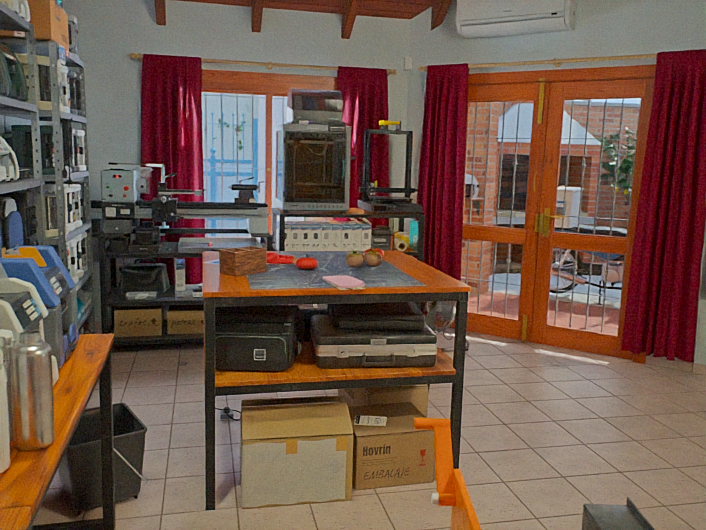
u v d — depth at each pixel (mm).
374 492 2853
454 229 5331
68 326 2229
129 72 5026
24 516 1226
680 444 3445
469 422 3634
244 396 3923
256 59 5220
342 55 5367
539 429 3570
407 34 5460
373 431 2871
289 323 2719
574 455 3272
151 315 4700
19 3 2991
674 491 2953
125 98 5049
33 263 1960
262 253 2938
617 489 2951
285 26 5230
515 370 4550
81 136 4360
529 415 3760
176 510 2673
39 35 3399
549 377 4426
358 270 3077
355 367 2799
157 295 4765
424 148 5433
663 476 3089
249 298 2572
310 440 2699
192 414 3638
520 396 4055
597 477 3055
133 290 4778
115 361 4506
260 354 2698
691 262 4443
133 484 2713
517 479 3009
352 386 2730
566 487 2952
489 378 4368
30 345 1458
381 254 3390
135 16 4974
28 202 2977
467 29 5017
